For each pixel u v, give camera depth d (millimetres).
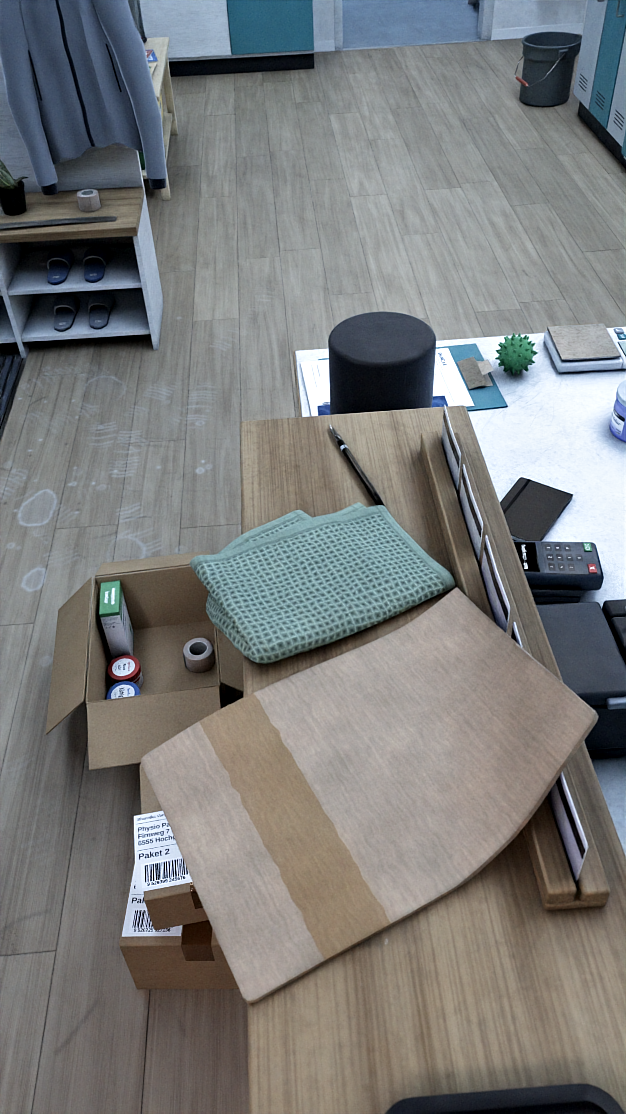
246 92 5518
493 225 3972
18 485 2717
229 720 686
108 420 2959
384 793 629
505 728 623
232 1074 1512
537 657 724
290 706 690
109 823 1862
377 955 555
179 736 687
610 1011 527
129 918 1526
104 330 3246
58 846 1829
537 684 616
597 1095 486
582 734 568
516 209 4088
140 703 1840
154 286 3315
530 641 737
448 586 773
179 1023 1573
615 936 559
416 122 5004
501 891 582
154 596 2184
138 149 3053
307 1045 519
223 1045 1545
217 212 4194
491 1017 527
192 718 1828
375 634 749
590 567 1243
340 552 793
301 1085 505
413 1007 532
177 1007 1592
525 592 778
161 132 2985
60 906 1736
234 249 3894
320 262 3770
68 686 1923
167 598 2195
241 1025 1566
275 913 571
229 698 2089
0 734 2039
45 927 1707
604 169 4388
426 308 3442
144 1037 1559
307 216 4124
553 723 592
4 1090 1510
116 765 1784
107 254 3245
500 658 665
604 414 1595
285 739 668
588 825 593
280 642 715
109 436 2891
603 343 1710
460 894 581
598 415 1594
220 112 5257
